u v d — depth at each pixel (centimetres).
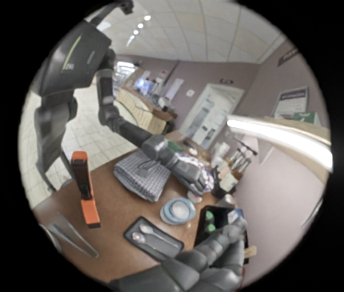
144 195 27.0
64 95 15.2
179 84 302.6
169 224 24.7
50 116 11.4
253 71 106.3
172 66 313.7
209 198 45.1
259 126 28.7
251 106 87.4
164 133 321.2
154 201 28.7
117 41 203.3
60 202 9.0
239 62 132.9
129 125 34.3
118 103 385.6
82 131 134.5
